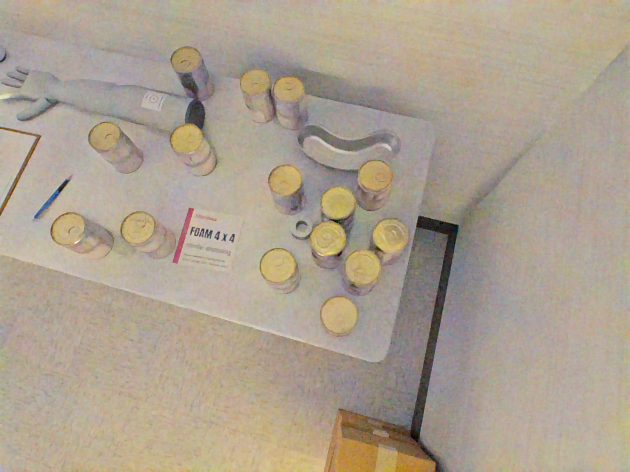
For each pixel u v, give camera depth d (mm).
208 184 949
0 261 1712
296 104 896
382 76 928
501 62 799
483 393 917
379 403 1493
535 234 861
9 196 953
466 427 966
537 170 941
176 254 895
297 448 1456
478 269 1191
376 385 1512
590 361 570
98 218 931
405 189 928
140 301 1640
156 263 893
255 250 895
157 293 873
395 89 957
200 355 1567
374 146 963
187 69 921
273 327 842
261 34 909
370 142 950
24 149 988
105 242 879
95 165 974
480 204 1352
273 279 765
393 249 775
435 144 1121
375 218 909
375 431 1192
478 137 1040
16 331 1619
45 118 1021
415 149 959
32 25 1122
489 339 965
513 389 778
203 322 1605
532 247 859
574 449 555
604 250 605
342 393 1507
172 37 1004
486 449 827
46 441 1490
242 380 1533
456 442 1005
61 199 949
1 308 1650
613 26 668
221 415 1498
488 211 1242
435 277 1630
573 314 642
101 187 956
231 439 1472
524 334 792
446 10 725
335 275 872
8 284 1680
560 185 804
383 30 805
